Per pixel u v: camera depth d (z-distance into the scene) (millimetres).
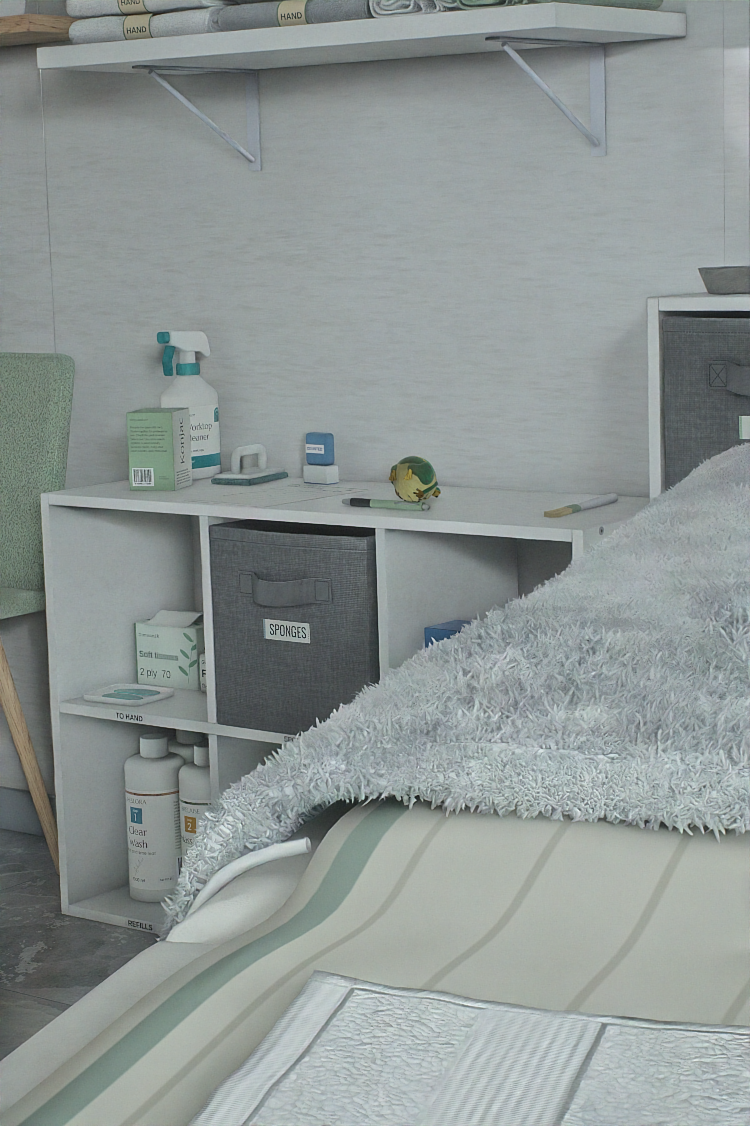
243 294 3501
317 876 827
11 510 3632
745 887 812
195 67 3321
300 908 796
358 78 3323
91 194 3656
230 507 3164
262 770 899
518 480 3252
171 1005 684
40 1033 719
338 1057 603
